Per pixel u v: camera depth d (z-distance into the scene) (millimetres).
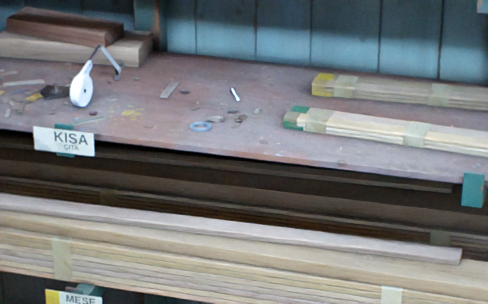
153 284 3051
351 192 3161
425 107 2972
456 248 2944
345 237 2987
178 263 3010
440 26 3128
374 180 3189
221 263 2979
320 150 2774
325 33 3211
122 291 3689
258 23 3245
